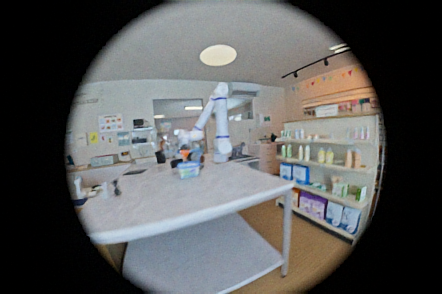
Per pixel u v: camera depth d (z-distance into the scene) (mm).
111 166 2182
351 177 1343
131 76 2398
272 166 3489
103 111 2408
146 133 2772
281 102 4118
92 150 2384
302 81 3502
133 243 1223
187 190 930
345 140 1183
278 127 4149
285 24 1414
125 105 2562
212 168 1472
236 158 3182
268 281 1000
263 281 1007
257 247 1127
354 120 1255
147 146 2801
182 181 1126
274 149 3466
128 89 2552
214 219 1594
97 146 2418
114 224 562
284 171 1996
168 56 1954
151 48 1684
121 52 1609
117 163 2297
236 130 3591
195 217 652
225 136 1518
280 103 4105
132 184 1127
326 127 1546
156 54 1848
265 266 932
